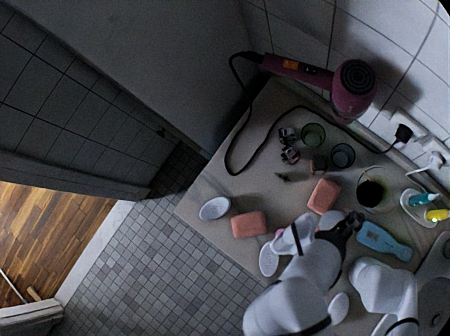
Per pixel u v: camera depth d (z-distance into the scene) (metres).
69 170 1.259
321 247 0.520
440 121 0.576
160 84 0.702
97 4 0.435
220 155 1.049
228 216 1.017
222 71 0.904
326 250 0.515
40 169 1.115
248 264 0.984
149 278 1.925
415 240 0.884
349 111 0.610
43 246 2.110
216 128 1.127
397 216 0.909
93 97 1.165
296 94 1.026
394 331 0.491
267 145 1.023
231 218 0.996
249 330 0.403
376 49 0.546
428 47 0.420
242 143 1.040
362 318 0.885
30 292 2.058
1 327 1.413
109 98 1.244
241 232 0.974
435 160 0.658
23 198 2.199
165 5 0.555
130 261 1.964
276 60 0.602
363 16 0.486
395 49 0.501
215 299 1.829
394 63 0.541
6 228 2.204
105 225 2.030
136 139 1.586
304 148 0.998
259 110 1.043
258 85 1.211
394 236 0.902
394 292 0.589
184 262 1.896
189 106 0.872
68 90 1.040
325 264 0.486
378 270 0.634
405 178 0.918
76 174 1.308
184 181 1.963
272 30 0.775
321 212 0.938
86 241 2.044
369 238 0.905
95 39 0.477
